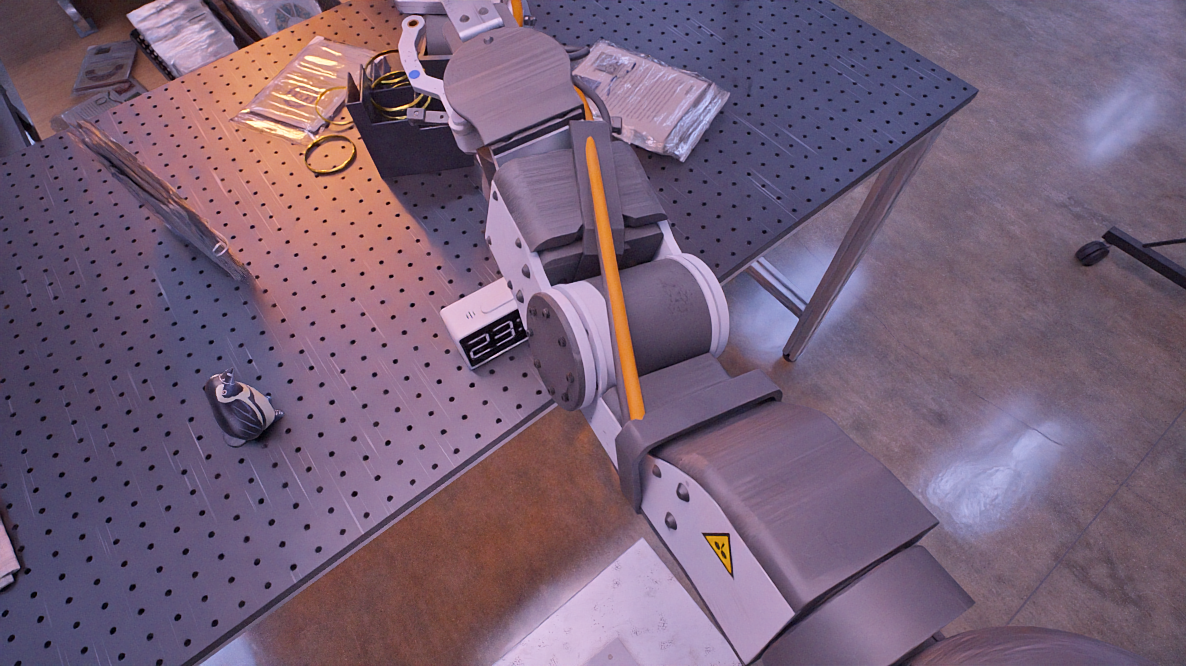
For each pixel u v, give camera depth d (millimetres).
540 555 1316
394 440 599
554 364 274
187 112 846
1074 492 1329
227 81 875
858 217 1037
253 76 877
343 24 927
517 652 809
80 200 774
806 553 181
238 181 778
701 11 904
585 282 273
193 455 601
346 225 734
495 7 322
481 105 293
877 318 1559
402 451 593
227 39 1220
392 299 680
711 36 880
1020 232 1669
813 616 179
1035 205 1711
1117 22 2069
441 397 619
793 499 195
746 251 689
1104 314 1536
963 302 1571
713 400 238
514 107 291
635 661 798
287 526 563
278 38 921
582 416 1466
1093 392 1438
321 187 766
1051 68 1975
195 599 535
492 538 1338
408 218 735
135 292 700
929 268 1625
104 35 1465
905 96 798
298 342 658
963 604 177
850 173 738
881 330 1542
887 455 1387
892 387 1466
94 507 580
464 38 314
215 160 798
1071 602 1226
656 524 247
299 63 877
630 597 835
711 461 206
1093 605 1222
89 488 589
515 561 1312
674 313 268
